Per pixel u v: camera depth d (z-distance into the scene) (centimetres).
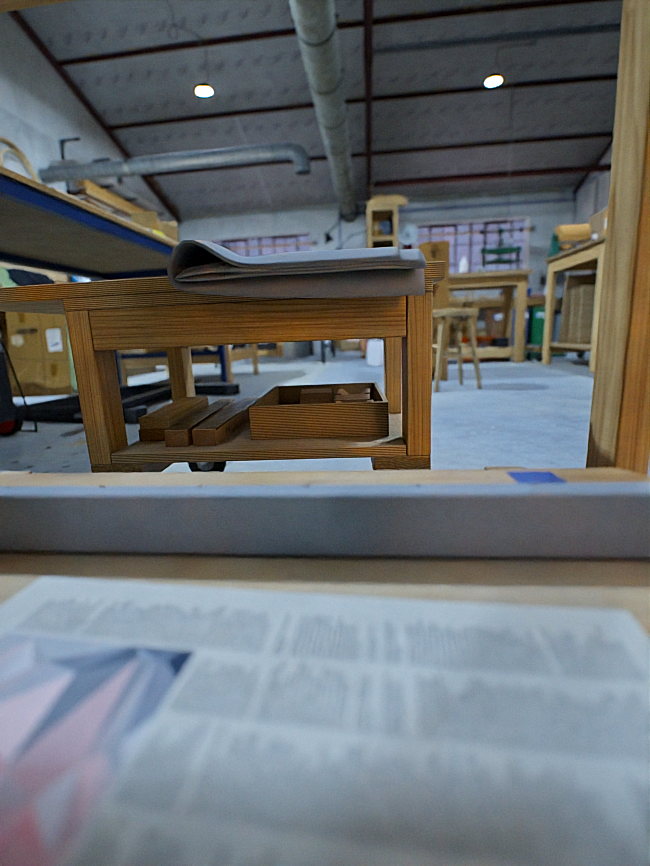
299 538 34.6
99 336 66.7
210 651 25.1
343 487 35.5
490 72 678.2
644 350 44.1
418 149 846.0
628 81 42.2
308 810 16.3
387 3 573.0
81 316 66.1
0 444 163.0
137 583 32.5
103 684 22.9
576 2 566.4
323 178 933.7
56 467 128.7
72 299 65.6
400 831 15.5
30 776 18.0
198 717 20.7
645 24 39.2
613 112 756.1
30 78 602.4
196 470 109.7
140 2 566.5
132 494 35.9
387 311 63.6
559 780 16.9
